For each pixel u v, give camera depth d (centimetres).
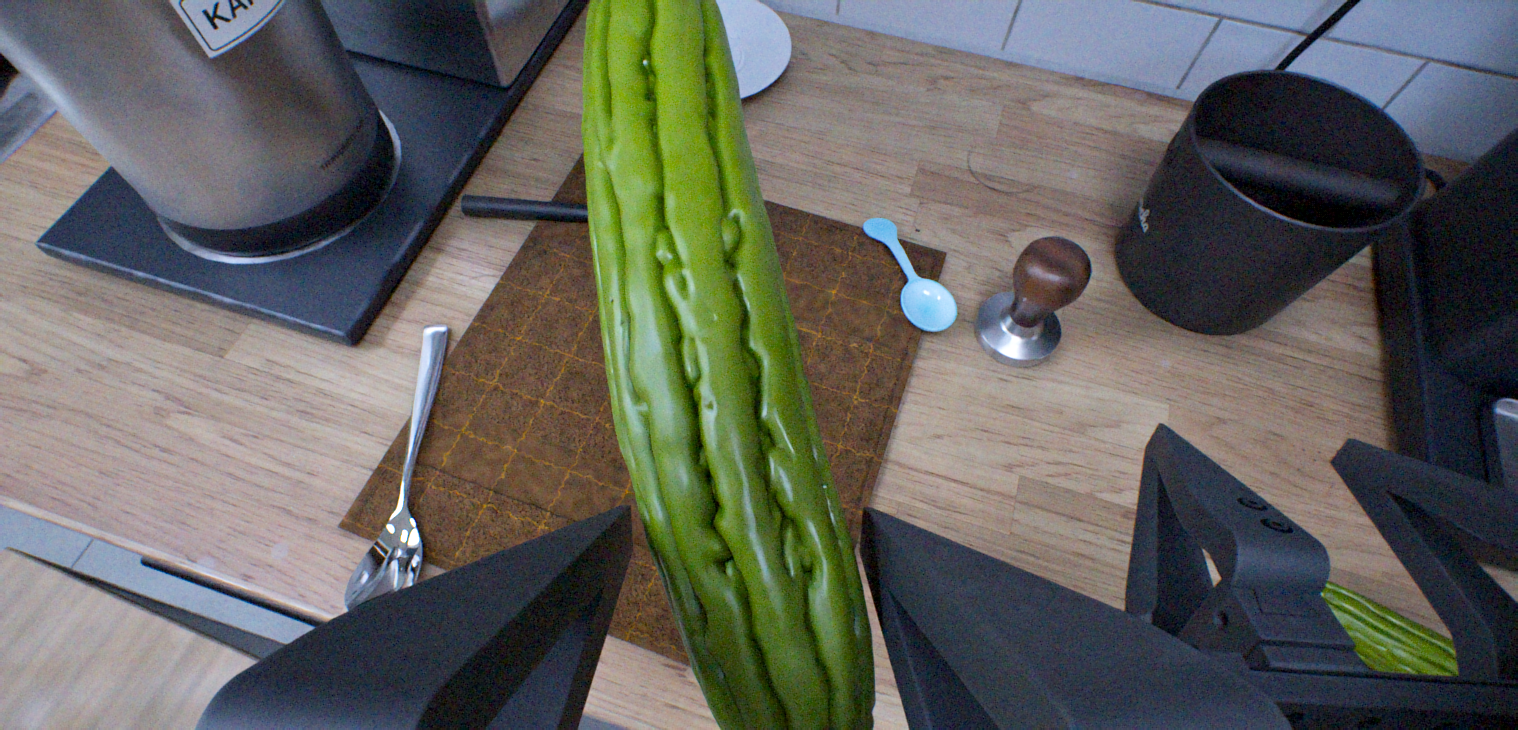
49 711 44.7
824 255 57.0
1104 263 57.6
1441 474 20.8
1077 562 46.7
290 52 45.6
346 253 54.4
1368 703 14.1
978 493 48.7
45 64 40.0
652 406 12.8
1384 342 54.6
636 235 13.7
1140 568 20.0
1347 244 44.4
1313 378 53.1
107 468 48.8
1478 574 20.4
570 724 11.3
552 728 10.7
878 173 61.6
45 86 41.9
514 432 49.9
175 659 46.1
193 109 43.5
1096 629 8.5
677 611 12.8
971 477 49.2
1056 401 51.9
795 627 12.0
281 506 47.7
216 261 53.9
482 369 52.0
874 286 55.8
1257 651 14.9
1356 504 48.7
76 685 45.4
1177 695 7.0
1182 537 20.3
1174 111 65.4
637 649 44.0
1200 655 7.8
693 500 12.3
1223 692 7.1
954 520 47.8
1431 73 58.6
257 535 46.9
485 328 53.6
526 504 47.6
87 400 51.1
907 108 65.1
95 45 39.0
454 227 58.4
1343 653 14.8
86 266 54.9
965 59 68.2
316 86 48.3
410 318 54.4
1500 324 46.0
